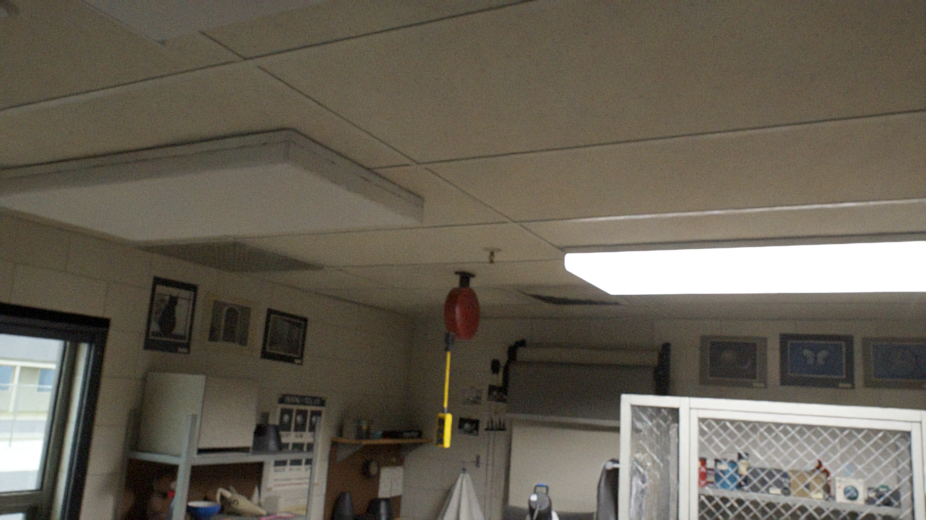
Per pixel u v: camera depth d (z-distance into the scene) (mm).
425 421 5209
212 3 1000
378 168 1927
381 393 5013
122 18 1058
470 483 4774
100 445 3140
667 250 2541
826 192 1894
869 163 1667
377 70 1356
